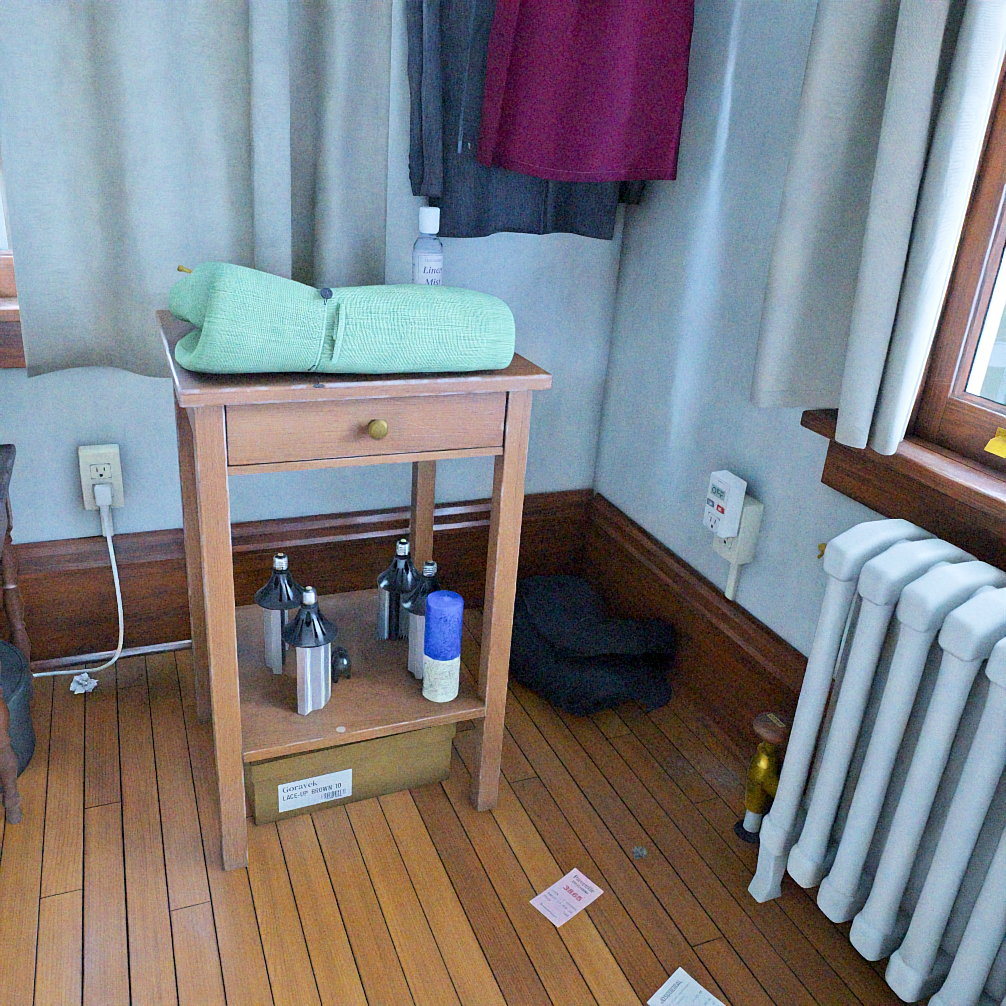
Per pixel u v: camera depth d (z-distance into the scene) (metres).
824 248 1.196
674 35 1.462
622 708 1.799
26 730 1.519
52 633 1.772
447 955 1.239
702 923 1.318
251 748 1.281
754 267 1.545
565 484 2.127
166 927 1.249
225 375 1.093
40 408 1.623
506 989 1.196
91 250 1.460
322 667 1.353
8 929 1.228
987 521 1.146
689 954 1.266
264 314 1.010
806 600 1.500
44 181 1.393
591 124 1.511
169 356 1.161
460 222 1.683
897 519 1.180
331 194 1.492
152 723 1.656
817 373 1.285
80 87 1.365
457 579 2.090
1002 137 1.129
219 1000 1.152
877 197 1.043
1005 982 1.048
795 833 1.310
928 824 1.128
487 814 1.497
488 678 1.396
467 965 1.226
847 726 1.167
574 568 2.210
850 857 1.179
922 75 0.980
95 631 1.804
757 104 1.500
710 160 1.629
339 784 1.474
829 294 1.237
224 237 1.527
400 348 1.086
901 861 1.102
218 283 1.008
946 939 1.115
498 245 1.834
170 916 1.268
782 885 1.396
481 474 2.029
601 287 1.961
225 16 1.414
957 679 0.999
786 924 1.326
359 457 1.174
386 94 1.525
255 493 1.842
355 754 1.459
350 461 1.171
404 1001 1.169
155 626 1.849
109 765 1.544
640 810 1.531
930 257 1.023
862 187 1.179
